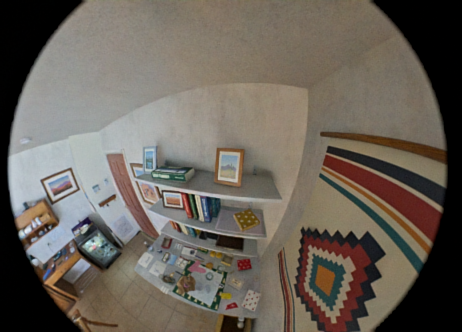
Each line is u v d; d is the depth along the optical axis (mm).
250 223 510
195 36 134
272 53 192
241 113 491
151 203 945
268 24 91
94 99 210
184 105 527
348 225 147
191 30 112
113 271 590
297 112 424
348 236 134
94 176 835
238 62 263
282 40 131
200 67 286
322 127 312
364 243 77
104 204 963
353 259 85
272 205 656
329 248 183
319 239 242
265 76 342
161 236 1083
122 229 1226
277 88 403
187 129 580
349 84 128
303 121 433
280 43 143
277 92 411
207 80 398
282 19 68
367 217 96
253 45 172
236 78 384
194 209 530
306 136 447
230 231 492
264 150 537
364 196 118
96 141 834
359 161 143
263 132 504
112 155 906
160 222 1125
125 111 560
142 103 524
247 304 398
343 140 199
